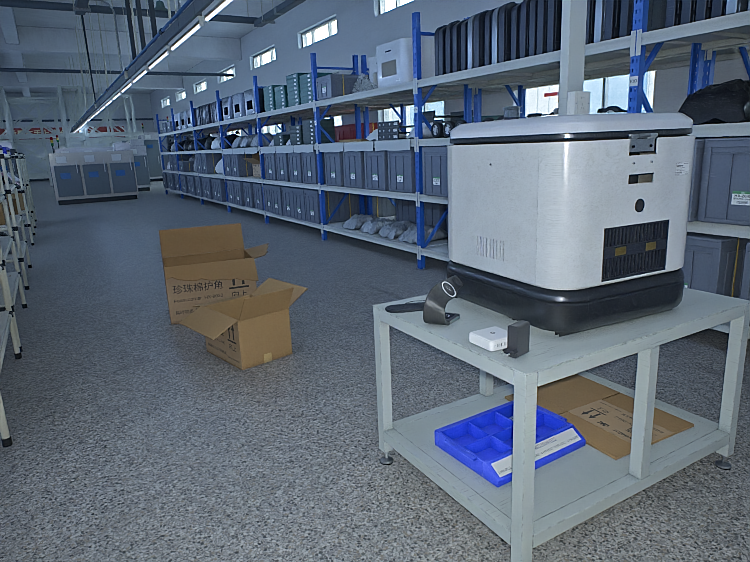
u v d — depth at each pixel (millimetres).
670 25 2861
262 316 2987
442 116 5929
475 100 5117
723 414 1884
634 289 1562
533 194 1485
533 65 3620
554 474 1690
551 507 1541
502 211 1610
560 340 1514
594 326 1529
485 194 1670
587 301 1491
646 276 1599
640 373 1590
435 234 5343
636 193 1498
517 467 1385
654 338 1548
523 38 3744
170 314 3775
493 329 1532
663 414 2003
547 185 1441
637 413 1619
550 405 2105
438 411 2116
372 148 5514
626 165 1461
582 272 1468
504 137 1564
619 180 1460
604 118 1417
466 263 1809
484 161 1652
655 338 1550
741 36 2957
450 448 1809
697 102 2871
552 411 2059
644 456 1632
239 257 4268
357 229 6363
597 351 1429
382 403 1966
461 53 4278
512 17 3798
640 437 1622
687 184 1586
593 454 1788
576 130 1390
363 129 6977
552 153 1415
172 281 3736
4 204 4172
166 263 4075
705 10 2713
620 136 1439
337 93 6069
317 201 6841
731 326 1818
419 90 4764
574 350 1439
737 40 3066
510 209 1577
